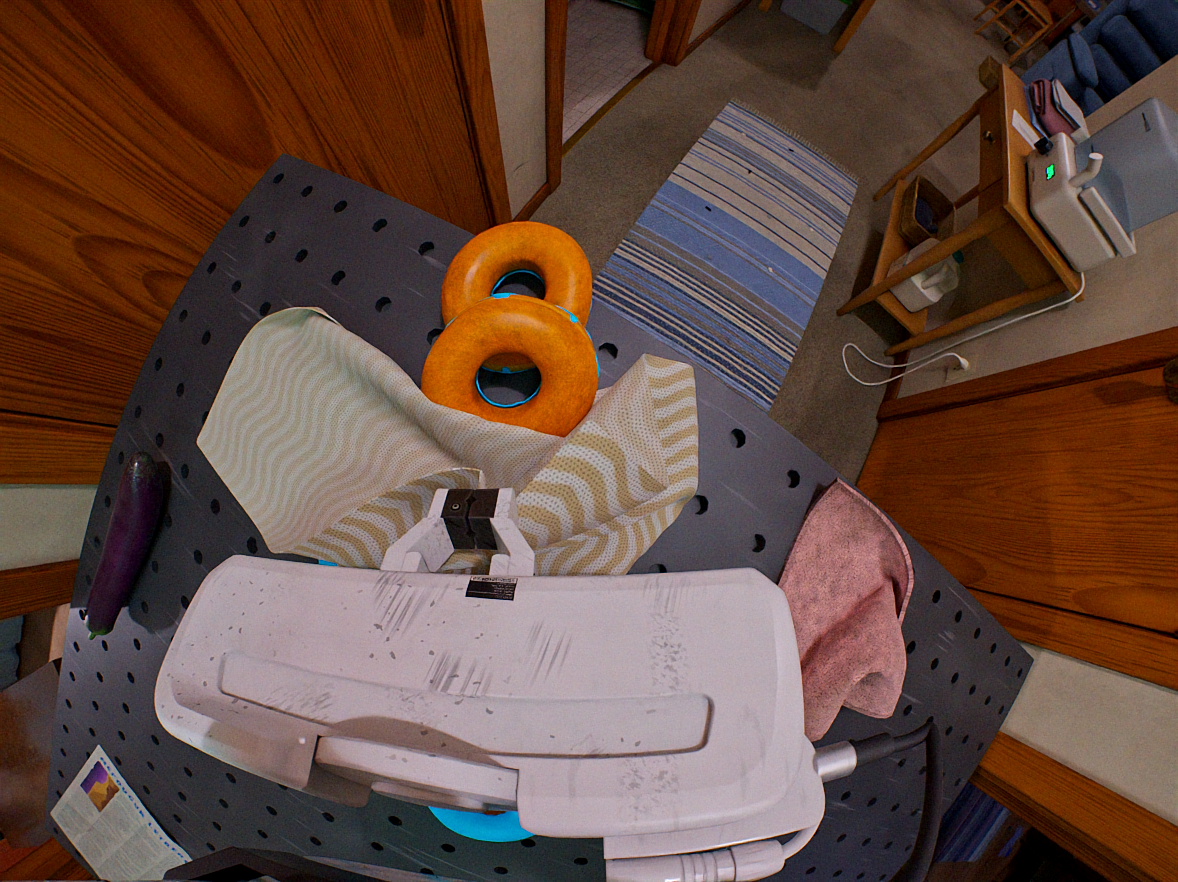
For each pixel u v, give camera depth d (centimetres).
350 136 40.2
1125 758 19.2
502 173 82.2
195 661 8.5
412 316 27.1
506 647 10.5
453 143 61.5
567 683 9.8
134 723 22.7
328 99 32.5
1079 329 48.5
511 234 23.9
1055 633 36.0
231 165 27.3
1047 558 44.1
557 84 71.6
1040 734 30.9
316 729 8.1
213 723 6.7
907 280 94.3
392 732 8.6
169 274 27.8
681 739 8.8
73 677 22.2
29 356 16.1
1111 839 15.7
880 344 122.2
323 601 11.2
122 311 24.1
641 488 19.7
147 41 12.3
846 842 27.9
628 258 116.0
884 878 28.1
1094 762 22.2
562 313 22.5
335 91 32.4
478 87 52.7
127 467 19.8
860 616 25.9
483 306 20.8
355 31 27.6
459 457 24.6
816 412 118.8
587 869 26.0
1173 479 25.7
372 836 24.7
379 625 10.8
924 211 100.8
